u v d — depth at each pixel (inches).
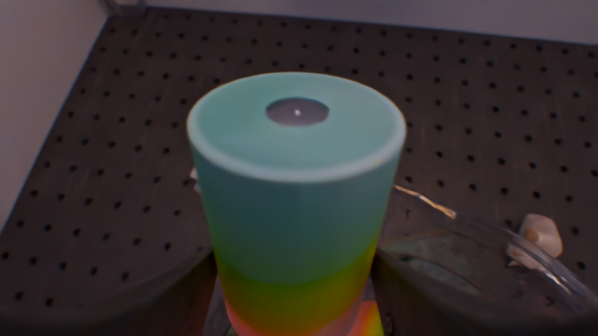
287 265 3.92
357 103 4.39
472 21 25.17
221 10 27.67
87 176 21.88
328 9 26.13
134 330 2.91
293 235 3.59
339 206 3.44
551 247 17.22
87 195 21.34
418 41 25.83
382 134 3.77
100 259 19.65
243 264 4.17
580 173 21.04
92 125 23.50
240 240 3.89
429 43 25.72
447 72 24.55
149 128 23.26
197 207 20.82
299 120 4.02
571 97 23.41
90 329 2.35
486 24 25.22
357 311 5.66
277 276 4.08
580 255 18.98
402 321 4.18
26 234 20.38
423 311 3.54
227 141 3.58
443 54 25.25
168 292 3.63
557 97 23.43
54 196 21.37
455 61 24.95
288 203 3.31
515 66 24.91
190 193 21.21
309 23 26.88
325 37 26.22
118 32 27.11
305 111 4.21
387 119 4.06
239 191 3.38
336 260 4.02
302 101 4.44
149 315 3.19
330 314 4.82
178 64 25.52
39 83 22.04
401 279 4.19
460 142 22.17
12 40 19.73
